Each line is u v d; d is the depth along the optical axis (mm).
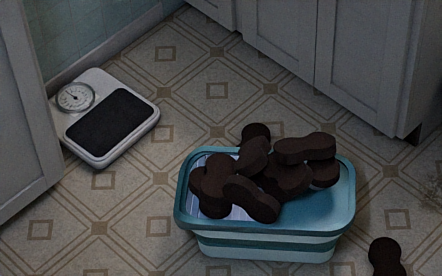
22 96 2383
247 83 2981
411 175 2736
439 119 2825
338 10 2538
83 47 2952
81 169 2798
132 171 2786
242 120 2889
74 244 2638
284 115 2894
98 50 3008
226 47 3081
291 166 2390
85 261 2602
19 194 2588
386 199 2688
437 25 2434
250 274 2556
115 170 2791
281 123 2875
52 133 2549
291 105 2918
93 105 2892
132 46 3101
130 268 2583
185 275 2562
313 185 2401
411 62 2464
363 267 2555
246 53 3061
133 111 2858
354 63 2623
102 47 3015
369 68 2587
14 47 2269
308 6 2610
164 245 2624
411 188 2708
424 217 2646
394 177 2734
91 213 2700
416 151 2789
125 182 2762
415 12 2342
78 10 2845
